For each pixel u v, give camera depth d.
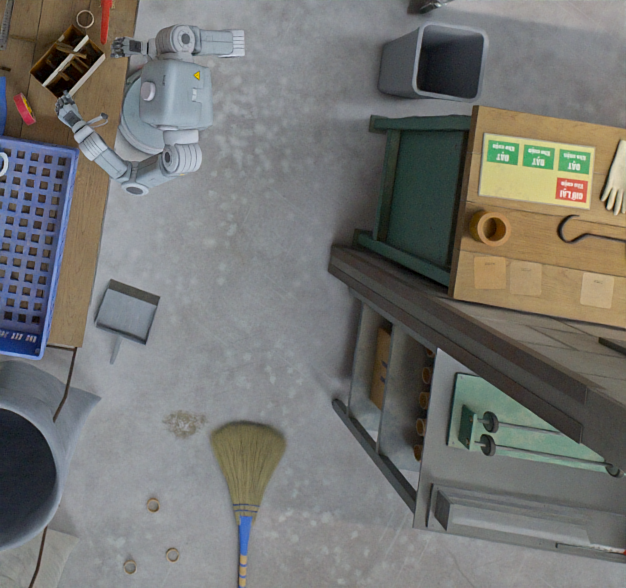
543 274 1.916
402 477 2.120
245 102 2.790
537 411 1.384
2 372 2.238
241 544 2.671
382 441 2.263
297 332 2.743
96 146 1.604
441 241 2.161
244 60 2.798
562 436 1.933
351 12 2.810
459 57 2.551
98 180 1.956
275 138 2.782
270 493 2.710
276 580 2.693
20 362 2.391
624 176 1.926
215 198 2.769
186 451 2.717
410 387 2.272
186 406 2.726
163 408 2.726
